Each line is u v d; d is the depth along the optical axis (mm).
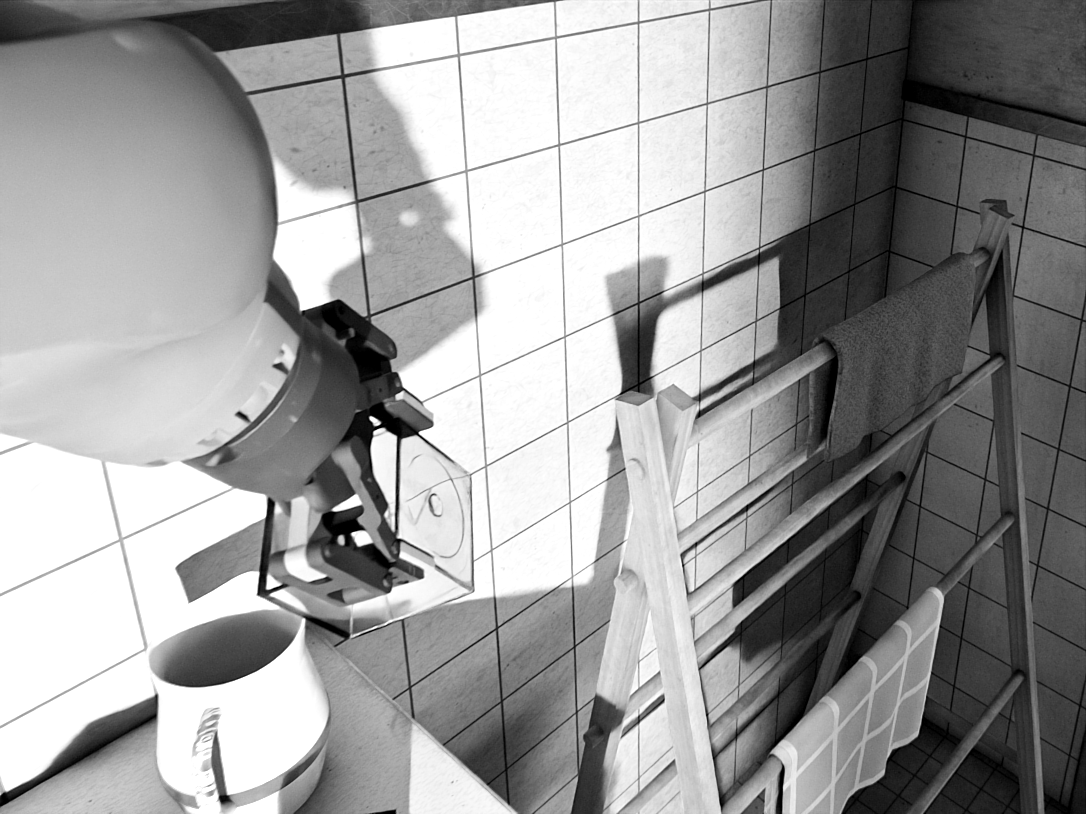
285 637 810
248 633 808
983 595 1724
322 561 457
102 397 350
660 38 1116
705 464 1409
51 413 343
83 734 819
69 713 805
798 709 1859
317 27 809
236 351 388
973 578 1727
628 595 944
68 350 312
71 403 342
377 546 508
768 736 1792
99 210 278
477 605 1132
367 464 504
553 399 1138
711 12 1169
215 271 322
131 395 359
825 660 1660
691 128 1197
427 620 1079
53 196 266
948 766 1301
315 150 839
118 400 357
